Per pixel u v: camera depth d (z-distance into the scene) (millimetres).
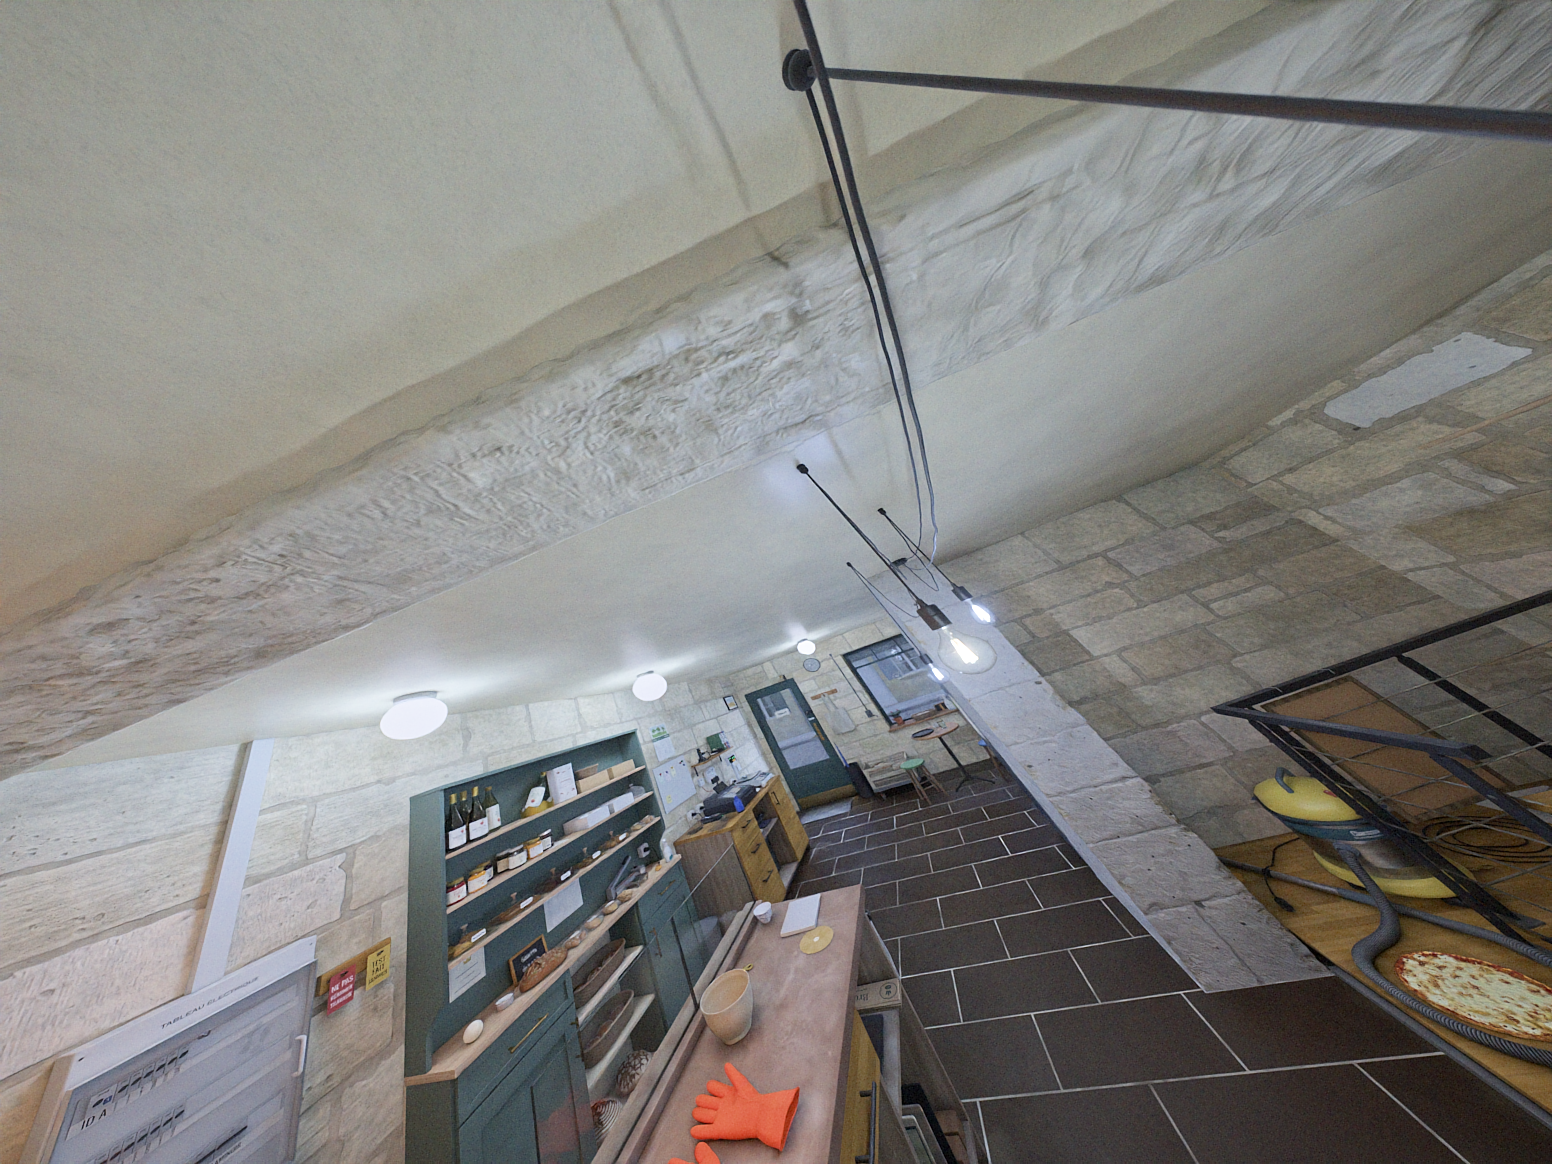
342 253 350
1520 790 1617
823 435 857
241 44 248
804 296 487
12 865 1035
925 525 1788
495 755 2285
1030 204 470
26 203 275
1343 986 1267
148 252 314
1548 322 1268
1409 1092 1004
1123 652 2302
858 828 3809
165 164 279
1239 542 2309
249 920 1275
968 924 2090
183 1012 1057
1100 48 389
